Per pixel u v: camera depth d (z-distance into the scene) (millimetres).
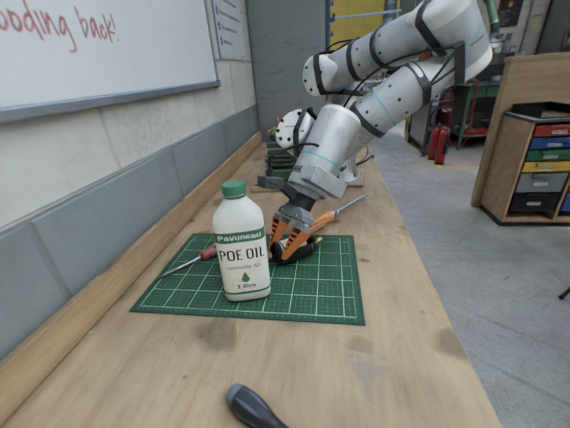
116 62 607
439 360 434
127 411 400
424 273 610
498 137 2437
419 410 374
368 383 410
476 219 2573
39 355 443
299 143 675
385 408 379
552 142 2075
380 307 534
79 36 519
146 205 729
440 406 377
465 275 1931
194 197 940
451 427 355
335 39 13116
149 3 719
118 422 388
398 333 481
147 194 733
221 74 1228
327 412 380
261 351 469
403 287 577
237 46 1426
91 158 561
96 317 549
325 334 489
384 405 383
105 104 570
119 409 403
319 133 622
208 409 394
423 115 4294
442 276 1938
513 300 1711
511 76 2255
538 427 1135
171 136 842
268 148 1068
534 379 1298
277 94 1766
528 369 1339
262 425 352
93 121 566
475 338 1501
